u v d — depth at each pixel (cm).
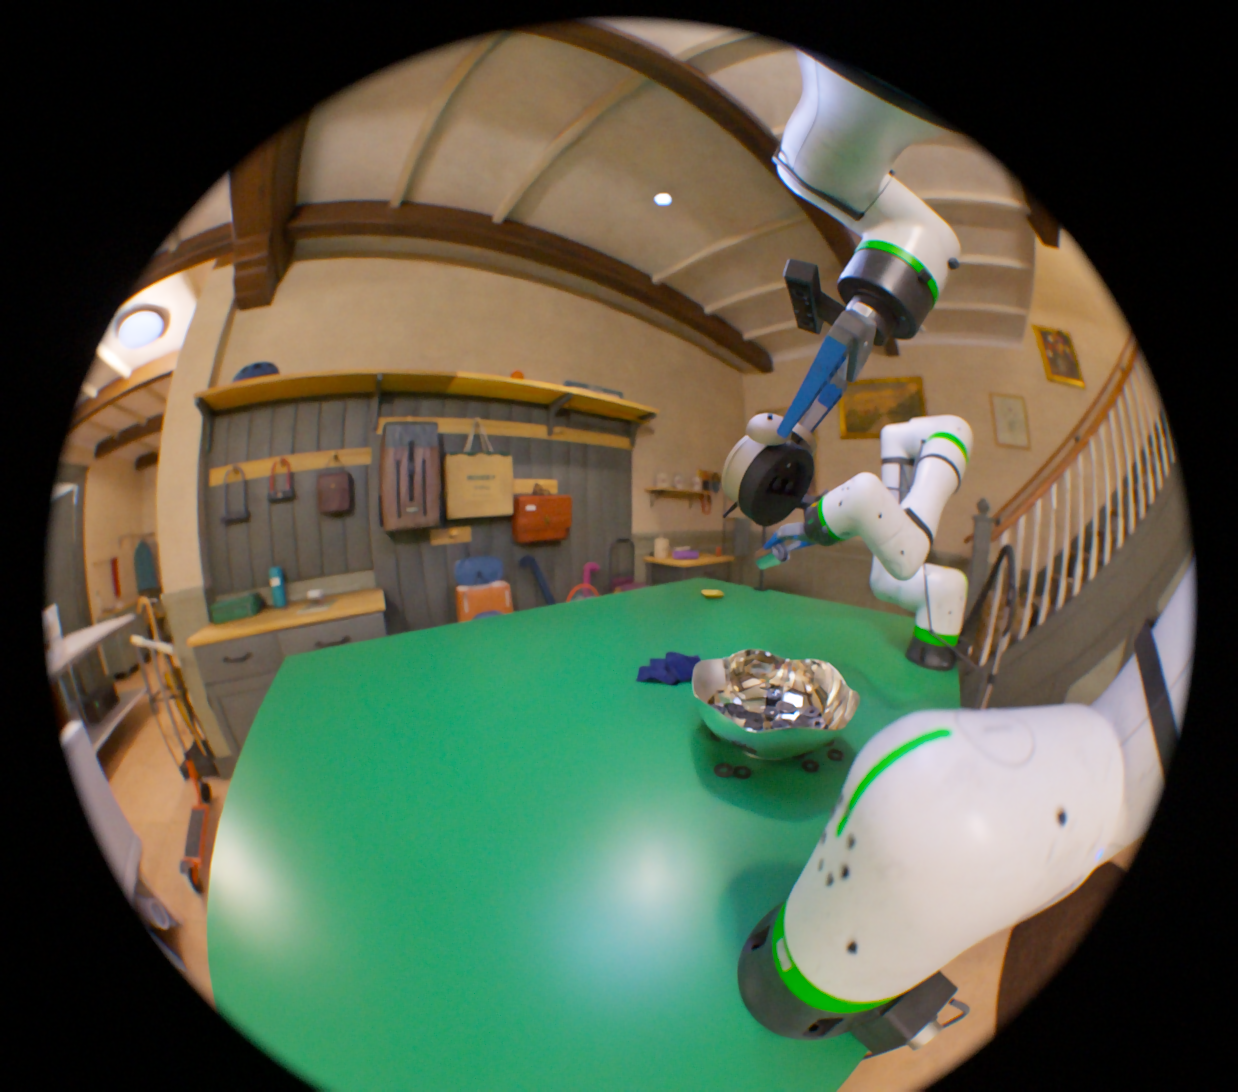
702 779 41.4
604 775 42.9
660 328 227.4
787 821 32.3
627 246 138.1
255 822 21.3
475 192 78.7
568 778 42.1
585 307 184.2
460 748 46.7
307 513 115.6
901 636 88.1
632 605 131.0
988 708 110.9
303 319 85.0
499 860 28.2
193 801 55.2
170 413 43.5
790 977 10.9
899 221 11.9
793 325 203.5
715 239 125.1
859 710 53.1
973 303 87.0
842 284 21.4
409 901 20.8
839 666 72.1
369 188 49.0
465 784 39.2
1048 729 6.7
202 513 74.7
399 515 130.2
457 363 146.8
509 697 63.1
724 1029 10.7
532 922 21.5
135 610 119.1
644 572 260.9
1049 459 99.8
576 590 222.4
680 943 19.6
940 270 13.2
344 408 115.5
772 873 25.7
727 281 166.9
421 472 132.6
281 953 8.2
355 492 129.5
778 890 23.6
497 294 147.0
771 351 264.6
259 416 86.8
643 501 248.0
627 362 215.2
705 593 146.8
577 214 108.1
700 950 18.7
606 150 62.3
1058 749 5.5
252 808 23.0
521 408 174.9
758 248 126.1
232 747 72.5
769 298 178.5
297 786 30.5
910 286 15.8
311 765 35.5
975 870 5.1
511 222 106.5
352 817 29.1
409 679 67.5
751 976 14.1
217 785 74.0
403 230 80.5
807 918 11.7
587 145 58.6
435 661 77.9
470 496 157.1
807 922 11.5
